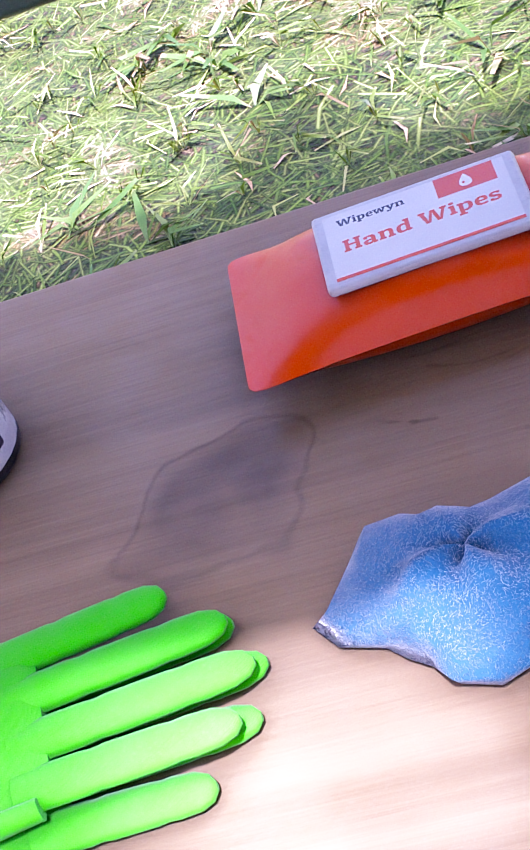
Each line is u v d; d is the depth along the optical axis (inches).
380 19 50.95
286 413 29.03
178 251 33.53
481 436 27.01
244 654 24.47
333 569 26.11
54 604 27.72
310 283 28.97
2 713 25.21
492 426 27.09
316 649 25.11
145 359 31.46
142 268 33.56
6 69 57.11
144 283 33.17
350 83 49.04
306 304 28.73
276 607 25.97
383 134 46.63
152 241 46.89
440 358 28.65
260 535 27.18
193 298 32.27
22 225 49.83
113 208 48.76
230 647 25.72
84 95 54.00
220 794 23.85
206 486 28.44
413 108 47.02
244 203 46.63
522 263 27.64
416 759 23.12
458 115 46.02
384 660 24.51
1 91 56.14
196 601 26.65
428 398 28.06
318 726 24.09
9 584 28.44
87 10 58.09
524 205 27.96
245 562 26.88
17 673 25.73
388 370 28.89
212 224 46.46
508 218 27.85
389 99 47.75
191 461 29.01
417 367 28.69
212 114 50.49
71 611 27.47
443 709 23.54
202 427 29.54
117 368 31.56
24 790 24.02
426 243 28.14
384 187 32.64
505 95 45.92
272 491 27.80
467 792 22.47
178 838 23.57
